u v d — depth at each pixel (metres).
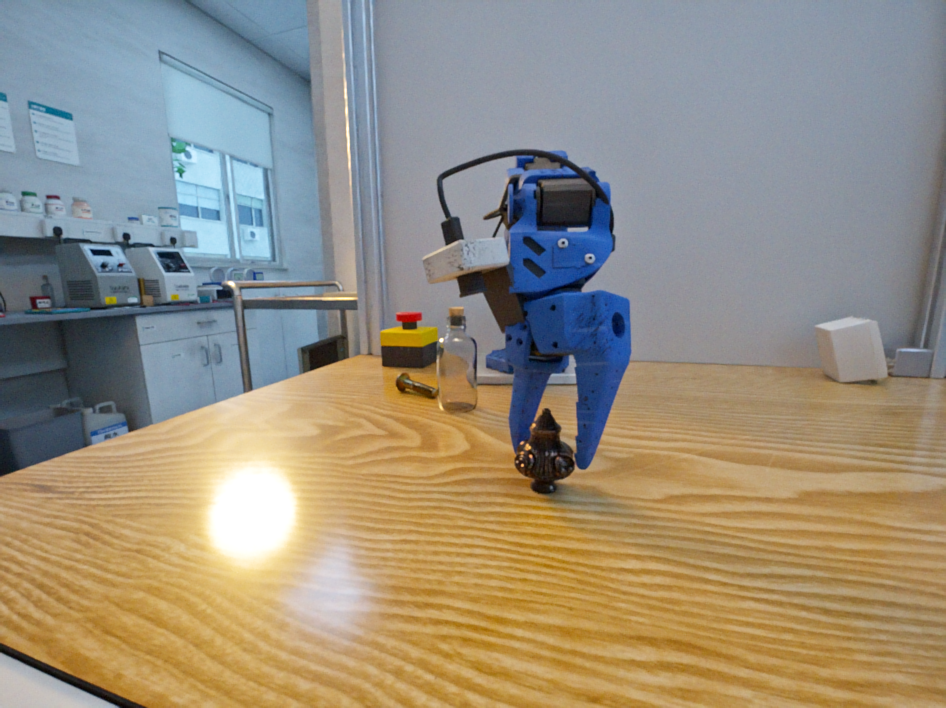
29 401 2.187
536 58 0.589
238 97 3.411
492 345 0.689
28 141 2.121
